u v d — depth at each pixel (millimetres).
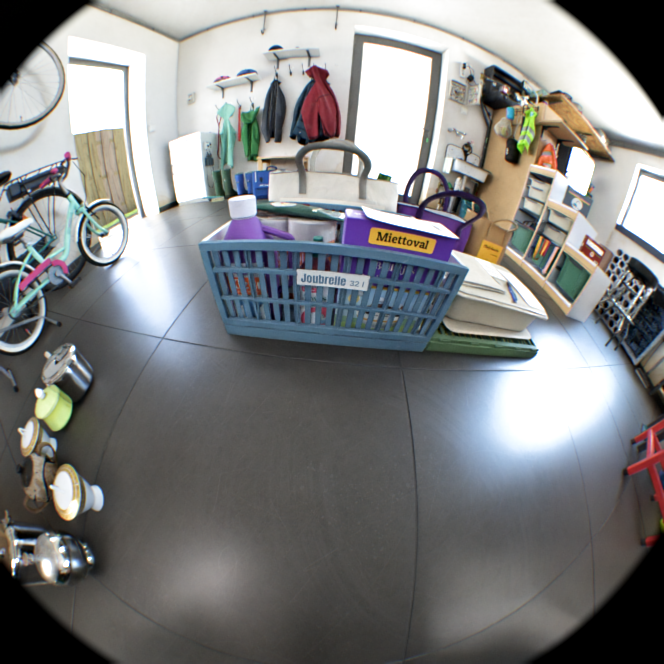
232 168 1785
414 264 294
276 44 686
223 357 407
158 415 289
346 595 110
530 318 389
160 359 381
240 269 326
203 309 514
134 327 442
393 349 448
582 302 595
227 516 194
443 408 345
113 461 193
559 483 153
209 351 414
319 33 584
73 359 221
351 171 2022
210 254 312
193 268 682
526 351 420
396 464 272
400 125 1506
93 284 617
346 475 261
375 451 290
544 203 768
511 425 298
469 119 1098
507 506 172
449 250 284
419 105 1252
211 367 385
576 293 625
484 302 367
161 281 616
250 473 251
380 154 1825
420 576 121
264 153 1758
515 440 270
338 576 137
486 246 572
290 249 295
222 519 188
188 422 294
